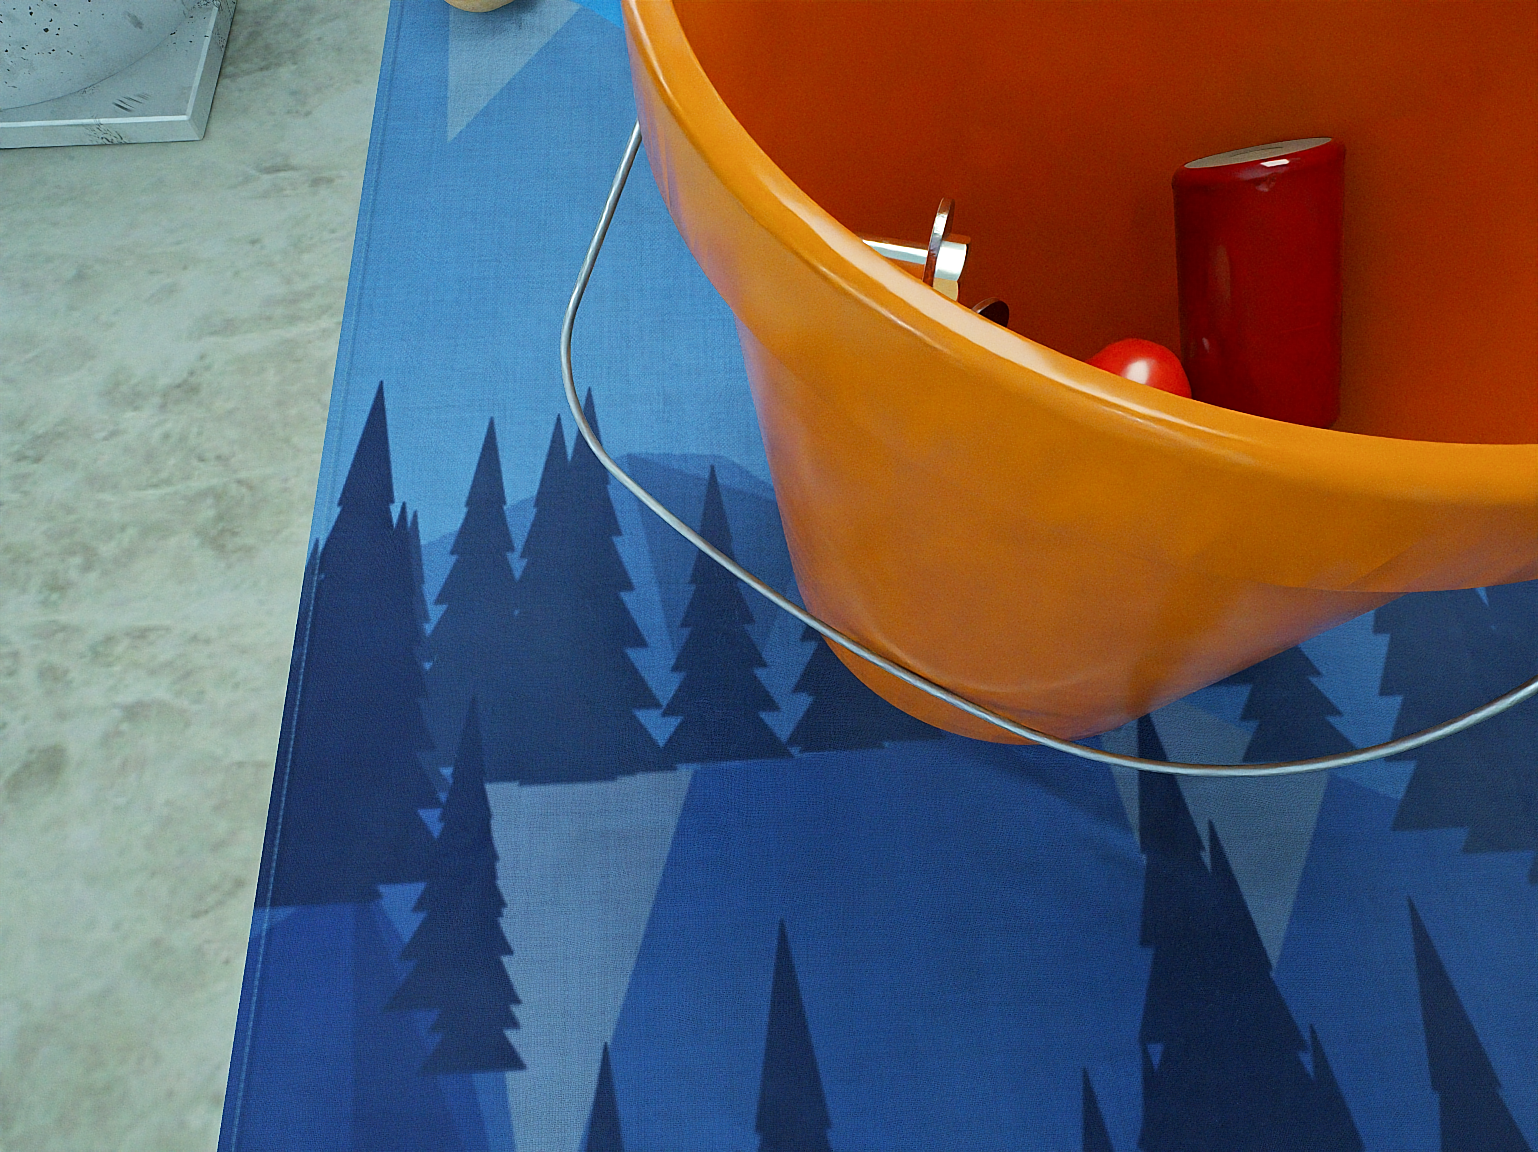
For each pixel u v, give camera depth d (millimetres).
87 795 396
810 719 406
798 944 371
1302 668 415
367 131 543
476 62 562
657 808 392
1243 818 390
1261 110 338
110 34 524
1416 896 378
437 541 440
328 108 550
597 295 495
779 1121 347
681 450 458
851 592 309
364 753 401
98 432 465
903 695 375
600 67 561
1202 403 139
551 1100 350
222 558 438
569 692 411
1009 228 406
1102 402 140
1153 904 377
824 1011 362
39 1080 354
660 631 422
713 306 492
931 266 280
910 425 165
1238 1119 347
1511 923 373
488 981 366
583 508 446
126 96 531
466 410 467
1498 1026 359
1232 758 399
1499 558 152
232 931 375
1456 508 137
